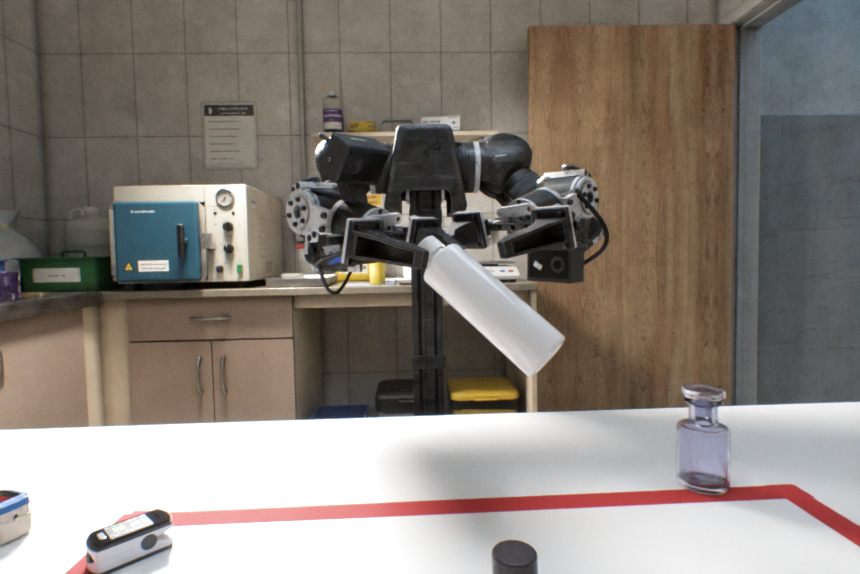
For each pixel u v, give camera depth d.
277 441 0.664
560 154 2.374
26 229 2.302
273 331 1.947
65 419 1.717
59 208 2.438
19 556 0.417
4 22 2.201
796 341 2.610
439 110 2.481
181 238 1.800
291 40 2.437
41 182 2.401
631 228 2.399
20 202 2.270
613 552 0.408
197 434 0.696
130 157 2.438
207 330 1.938
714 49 2.363
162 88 2.426
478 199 2.511
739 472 0.548
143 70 2.419
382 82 2.464
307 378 2.181
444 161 0.908
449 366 2.549
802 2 2.520
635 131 2.375
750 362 2.493
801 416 0.725
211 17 2.418
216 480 0.552
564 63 2.353
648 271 2.411
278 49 2.437
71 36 2.399
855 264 2.600
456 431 0.689
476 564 0.395
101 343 1.942
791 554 0.401
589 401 2.439
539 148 2.371
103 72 2.412
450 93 2.479
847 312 2.612
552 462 0.583
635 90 2.365
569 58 2.352
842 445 0.617
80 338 1.802
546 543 0.422
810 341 2.613
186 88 2.431
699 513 0.465
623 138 2.376
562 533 0.436
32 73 2.357
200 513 0.481
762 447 0.615
